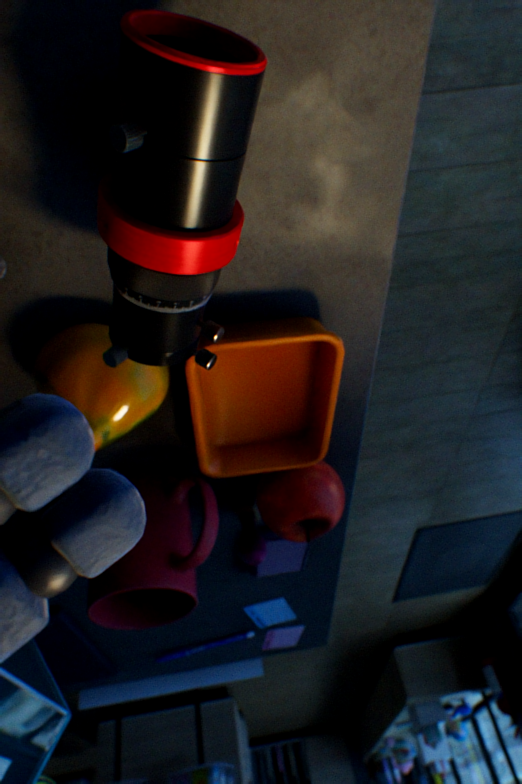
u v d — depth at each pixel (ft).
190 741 13.704
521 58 3.594
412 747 18.164
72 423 0.294
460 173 4.161
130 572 1.221
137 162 0.570
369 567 9.874
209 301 1.028
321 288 1.048
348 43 0.735
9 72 0.697
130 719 14.079
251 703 16.618
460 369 5.968
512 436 7.219
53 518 0.311
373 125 0.825
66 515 0.310
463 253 4.754
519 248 4.813
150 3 0.666
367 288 1.067
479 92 3.718
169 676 2.839
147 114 0.532
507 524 9.367
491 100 3.773
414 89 0.795
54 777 20.552
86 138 0.772
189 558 1.235
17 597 0.297
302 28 0.713
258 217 0.911
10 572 0.298
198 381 1.096
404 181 0.905
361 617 12.000
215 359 0.798
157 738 13.775
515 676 11.684
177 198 0.587
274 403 1.273
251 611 2.310
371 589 10.761
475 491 8.261
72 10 0.659
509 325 5.562
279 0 0.686
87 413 0.950
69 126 0.757
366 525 8.540
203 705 14.227
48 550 0.308
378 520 8.474
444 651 13.162
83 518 0.310
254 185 0.867
